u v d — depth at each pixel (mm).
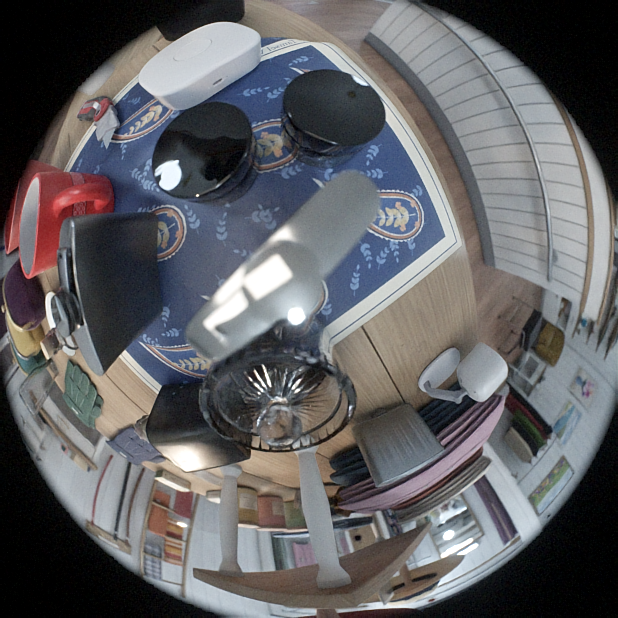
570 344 1144
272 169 124
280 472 292
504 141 386
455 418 235
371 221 63
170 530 493
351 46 419
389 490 183
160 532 392
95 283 62
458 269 183
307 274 54
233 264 146
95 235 55
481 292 1222
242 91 88
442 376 241
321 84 64
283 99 67
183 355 168
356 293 173
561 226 328
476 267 1122
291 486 336
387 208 148
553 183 254
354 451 273
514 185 515
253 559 757
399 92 604
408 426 203
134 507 456
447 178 852
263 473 288
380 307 183
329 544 102
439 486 300
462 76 255
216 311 62
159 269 135
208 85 67
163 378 175
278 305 56
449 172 837
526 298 1455
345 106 73
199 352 71
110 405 180
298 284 54
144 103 63
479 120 423
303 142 90
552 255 438
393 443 188
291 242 55
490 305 1306
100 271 65
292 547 1185
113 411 185
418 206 151
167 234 126
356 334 190
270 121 107
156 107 72
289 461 275
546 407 1089
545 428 794
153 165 67
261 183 127
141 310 113
